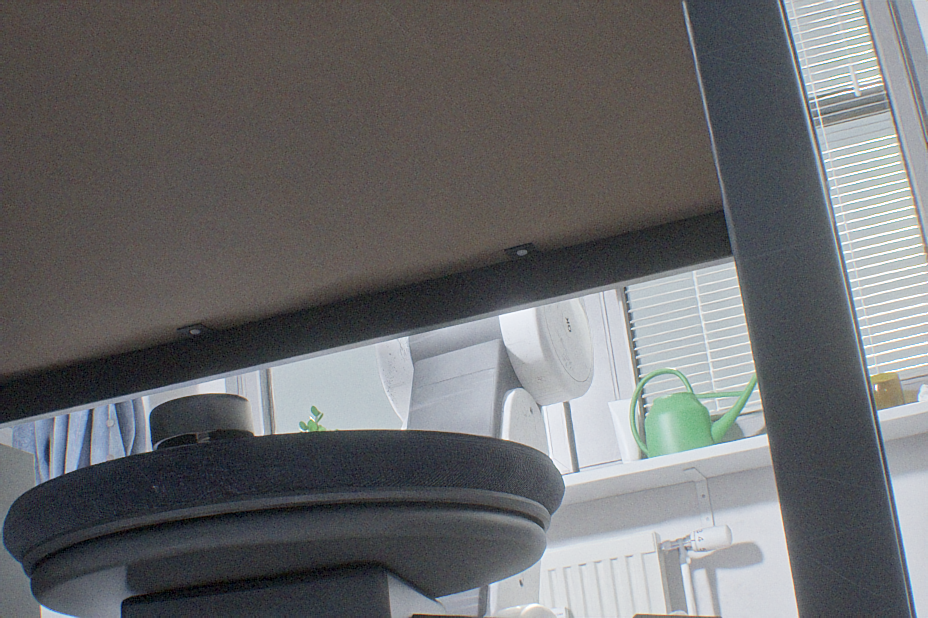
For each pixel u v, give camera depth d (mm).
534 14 778
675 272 1094
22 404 1263
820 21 3125
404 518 689
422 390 1445
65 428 2989
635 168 995
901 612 353
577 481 2798
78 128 836
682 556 2797
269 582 722
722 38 416
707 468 2815
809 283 386
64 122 826
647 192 1039
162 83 799
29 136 837
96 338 1195
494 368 1414
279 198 971
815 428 375
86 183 909
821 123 3032
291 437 673
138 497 674
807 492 371
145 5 719
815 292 385
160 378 1218
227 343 1205
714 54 415
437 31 784
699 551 2793
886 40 3023
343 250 1075
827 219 390
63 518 698
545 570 2864
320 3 740
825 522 367
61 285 1071
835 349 379
